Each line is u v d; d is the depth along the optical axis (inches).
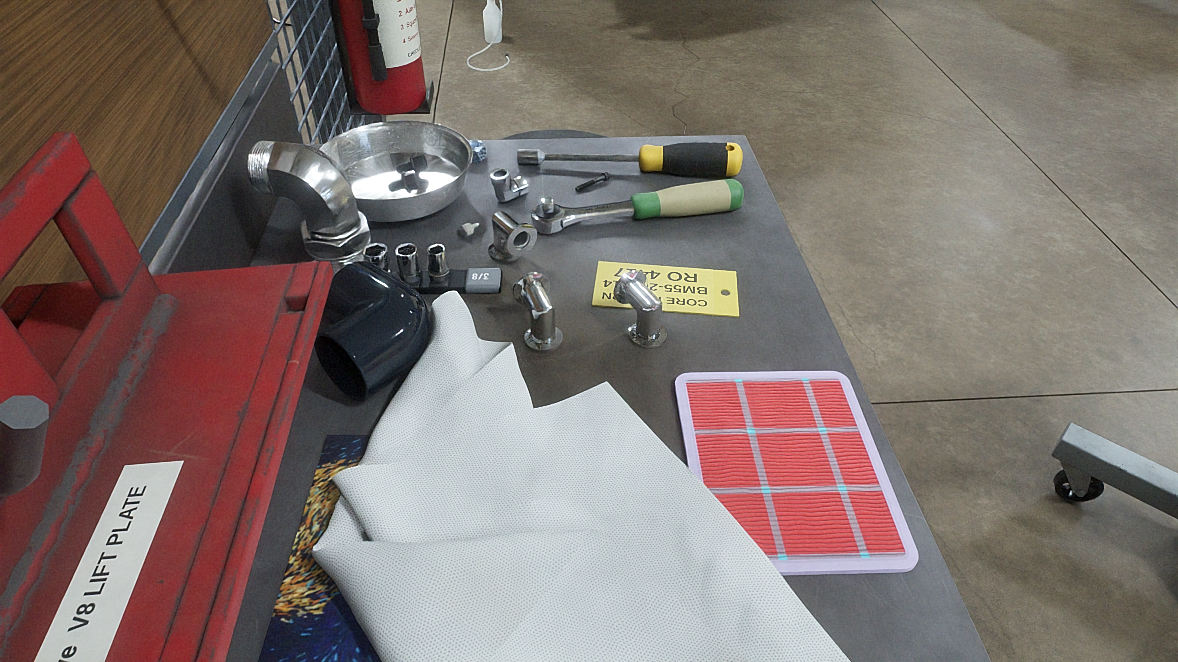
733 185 28.59
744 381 22.23
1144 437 65.14
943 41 130.82
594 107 110.02
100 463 10.27
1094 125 108.38
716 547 18.05
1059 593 54.19
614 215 28.24
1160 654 50.92
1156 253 85.31
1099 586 54.63
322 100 68.08
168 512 9.63
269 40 28.80
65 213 10.50
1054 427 65.86
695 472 19.77
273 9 137.60
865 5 143.46
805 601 17.32
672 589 17.39
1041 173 98.06
